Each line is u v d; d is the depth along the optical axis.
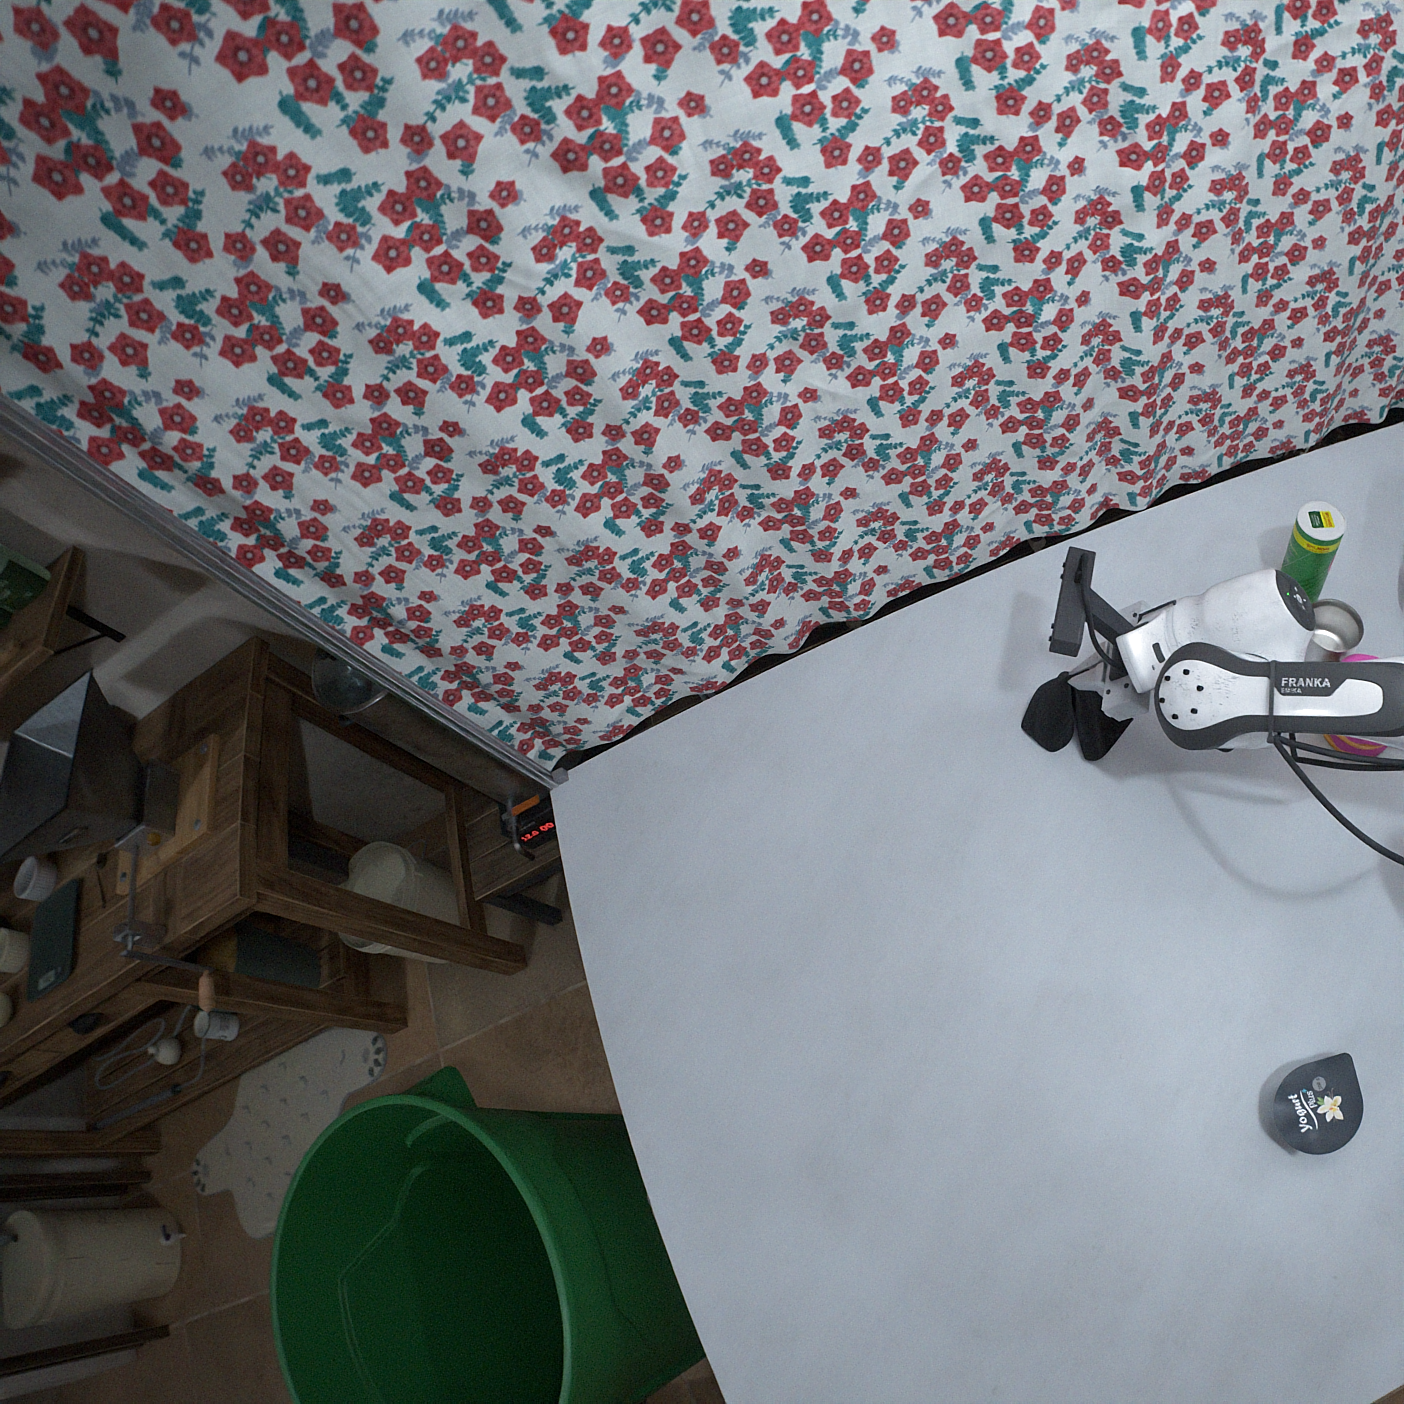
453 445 0.599
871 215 0.618
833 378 0.765
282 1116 1.614
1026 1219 0.852
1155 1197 0.854
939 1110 0.902
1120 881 0.989
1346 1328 0.783
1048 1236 0.844
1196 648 0.711
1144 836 1.007
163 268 0.343
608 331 0.596
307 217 0.372
